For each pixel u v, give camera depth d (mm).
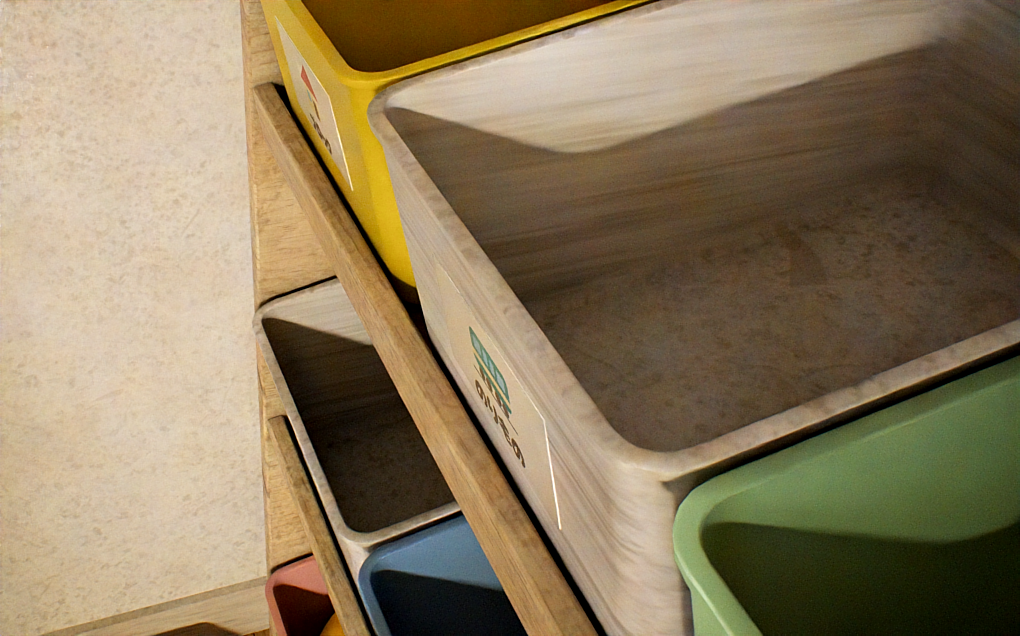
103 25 682
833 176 503
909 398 280
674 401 434
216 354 845
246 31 615
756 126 474
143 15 686
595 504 302
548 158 447
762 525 263
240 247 801
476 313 357
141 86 711
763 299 471
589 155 453
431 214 354
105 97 707
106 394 831
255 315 701
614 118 448
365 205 492
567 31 426
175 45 703
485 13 640
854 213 505
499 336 338
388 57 633
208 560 962
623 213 474
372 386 766
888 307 457
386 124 393
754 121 473
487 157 438
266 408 765
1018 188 466
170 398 853
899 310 455
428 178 364
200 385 856
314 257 710
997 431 275
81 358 807
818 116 483
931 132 502
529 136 439
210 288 811
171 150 742
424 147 426
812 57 466
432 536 553
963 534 294
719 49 448
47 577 911
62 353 799
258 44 620
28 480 851
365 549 566
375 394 770
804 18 454
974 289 458
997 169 474
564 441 309
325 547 680
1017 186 466
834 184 506
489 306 337
